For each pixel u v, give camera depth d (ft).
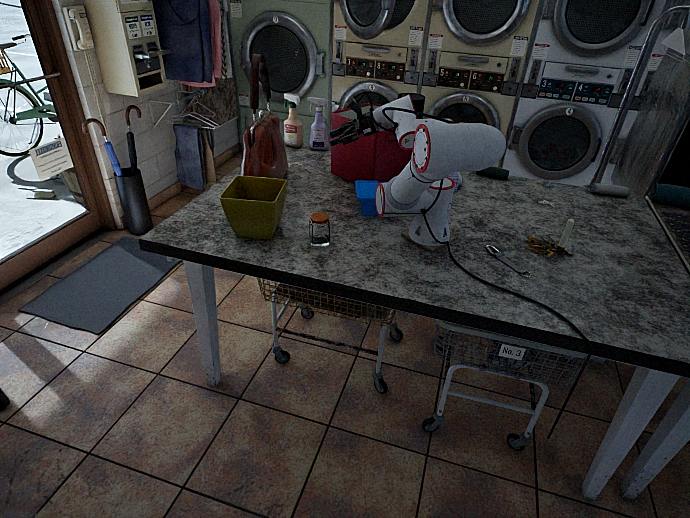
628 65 10.762
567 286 4.601
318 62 12.807
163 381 7.002
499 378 7.375
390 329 7.864
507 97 11.933
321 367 7.394
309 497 5.600
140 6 8.798
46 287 8.787
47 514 5.289
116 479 5.675
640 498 5.788
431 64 12.062
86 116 9.204
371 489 5.722
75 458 5.883
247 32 12.930
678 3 9.791
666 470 6.135
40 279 8.988
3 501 5.388
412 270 4.712
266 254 4.835
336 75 12.982
